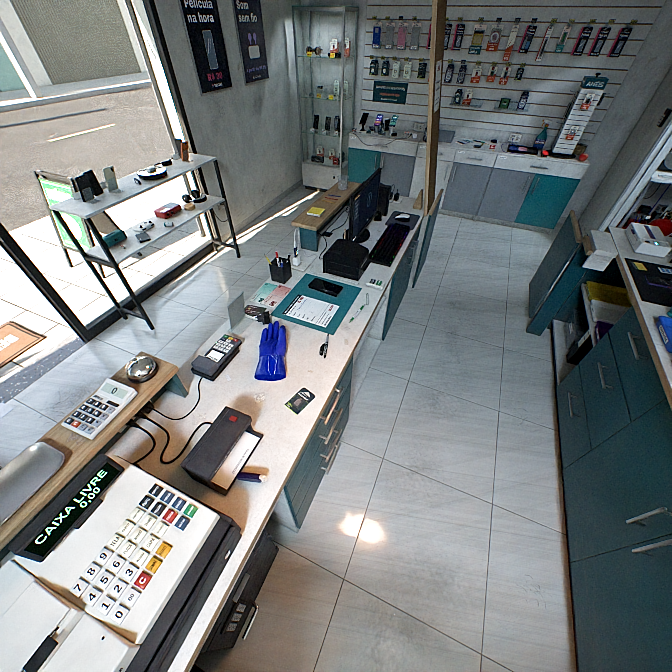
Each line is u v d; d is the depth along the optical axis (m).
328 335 1.237
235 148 3.206
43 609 0.536
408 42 3.313
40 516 0.580
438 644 1.261
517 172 3.359
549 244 3.507
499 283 2.980
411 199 2.189
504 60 3.064
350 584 1.390
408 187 3.912
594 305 2.025
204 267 3.114
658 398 1.171
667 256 1.697
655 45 2.705
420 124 3.763
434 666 1.218
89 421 0.794
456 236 3.610
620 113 3.054
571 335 2.348
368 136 3.708
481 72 3.216
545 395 2.100
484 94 3.346
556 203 3.404
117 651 0.523
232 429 0.851
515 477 1.722
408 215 1.934
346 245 1.487
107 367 2.225
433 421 1.955
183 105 2.538
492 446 1.845
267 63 3.257
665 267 1.616
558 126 3.280
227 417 0.876
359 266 1.440
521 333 2.510
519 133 3.458
